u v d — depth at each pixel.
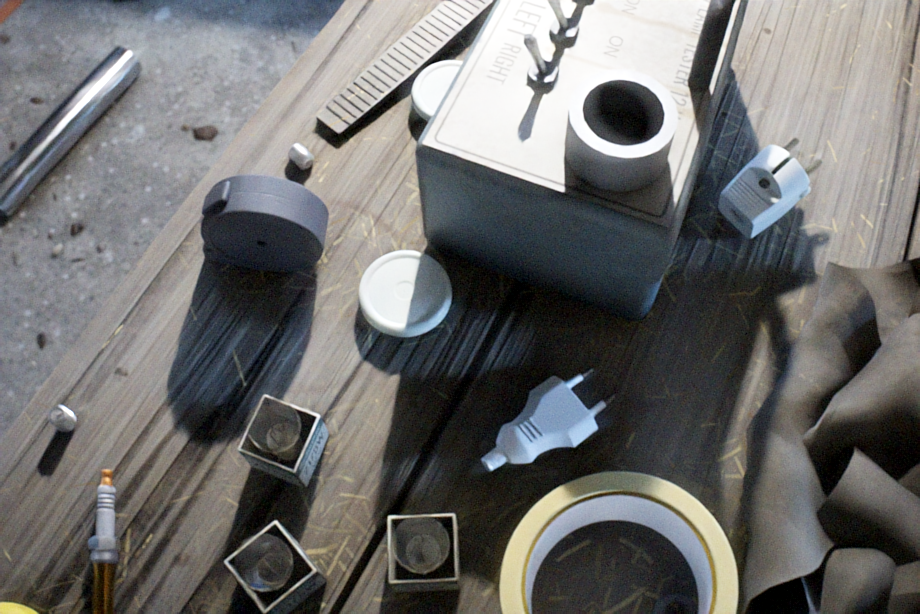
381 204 0.512
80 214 1.470
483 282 0.479
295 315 0.466
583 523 0.385
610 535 0.390
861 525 0.371
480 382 0.442
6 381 1.266
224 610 0.365
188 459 0.413
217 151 1.559
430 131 0.423
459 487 0.406
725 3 0.412
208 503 0.399
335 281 0.480
